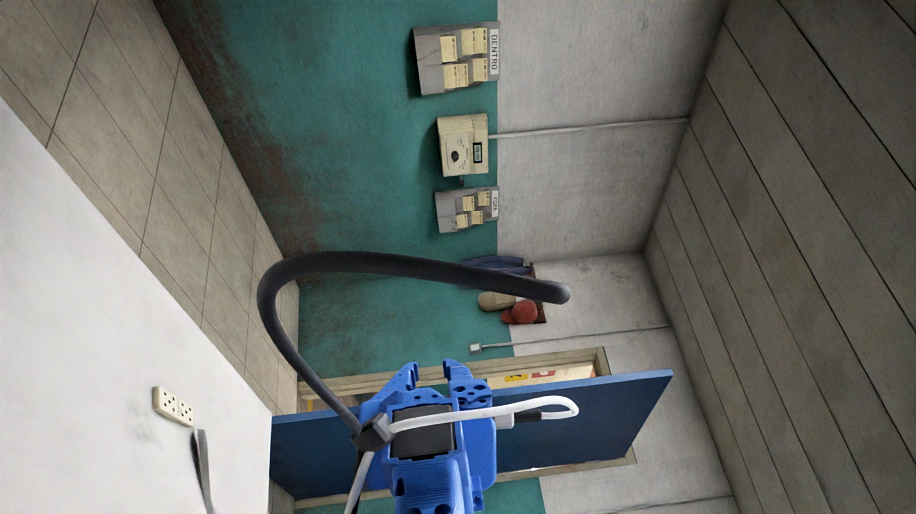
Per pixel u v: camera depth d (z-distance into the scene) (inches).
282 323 106.18
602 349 114.39
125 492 14.23
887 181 56.56
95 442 13.34
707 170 92.78
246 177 94.81
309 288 121.82
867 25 56.42
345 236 110.05
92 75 54.82
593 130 96.14
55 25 50.14
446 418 6.07
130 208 58.43
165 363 17.06
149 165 63.64
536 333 116.25
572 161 101.44
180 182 70.95
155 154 65.40
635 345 114.87
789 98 69.80
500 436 85.72
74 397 12.82
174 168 69.80
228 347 79.07
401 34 77.68
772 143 74.44
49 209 12.84
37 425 11.59
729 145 85.03
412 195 103.26
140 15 66.34
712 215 93.14
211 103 82.59
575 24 79.78
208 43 75.25
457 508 5.76
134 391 15.23
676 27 82.21
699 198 96.87
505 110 90.39
